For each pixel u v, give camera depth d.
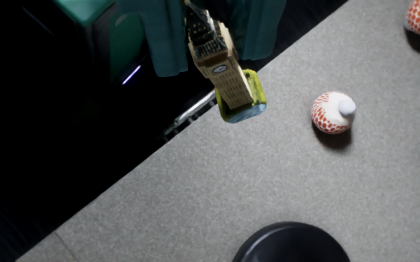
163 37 0.115
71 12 0.481
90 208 0.495
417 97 0.629
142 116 1.267
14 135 1.172
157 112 1.279
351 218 0.576
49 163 1.185
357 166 0.589
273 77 0.576
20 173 1.163
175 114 1.292
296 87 0.582
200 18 0.127
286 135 0.569
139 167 0.515
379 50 0.624
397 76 0.625
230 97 0.192
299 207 0.560
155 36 0.115
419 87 0.632
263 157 0.557
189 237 0.519
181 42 0.121
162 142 1.271
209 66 0.148
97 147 1.223
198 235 0.522
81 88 0.942
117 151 1.235
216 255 0.524
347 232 0.572
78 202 1.190
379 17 0.631
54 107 1.066
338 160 0.583
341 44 0.609
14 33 1.067
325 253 0.532
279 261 0.516
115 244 0.497
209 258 0.521
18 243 1.139
